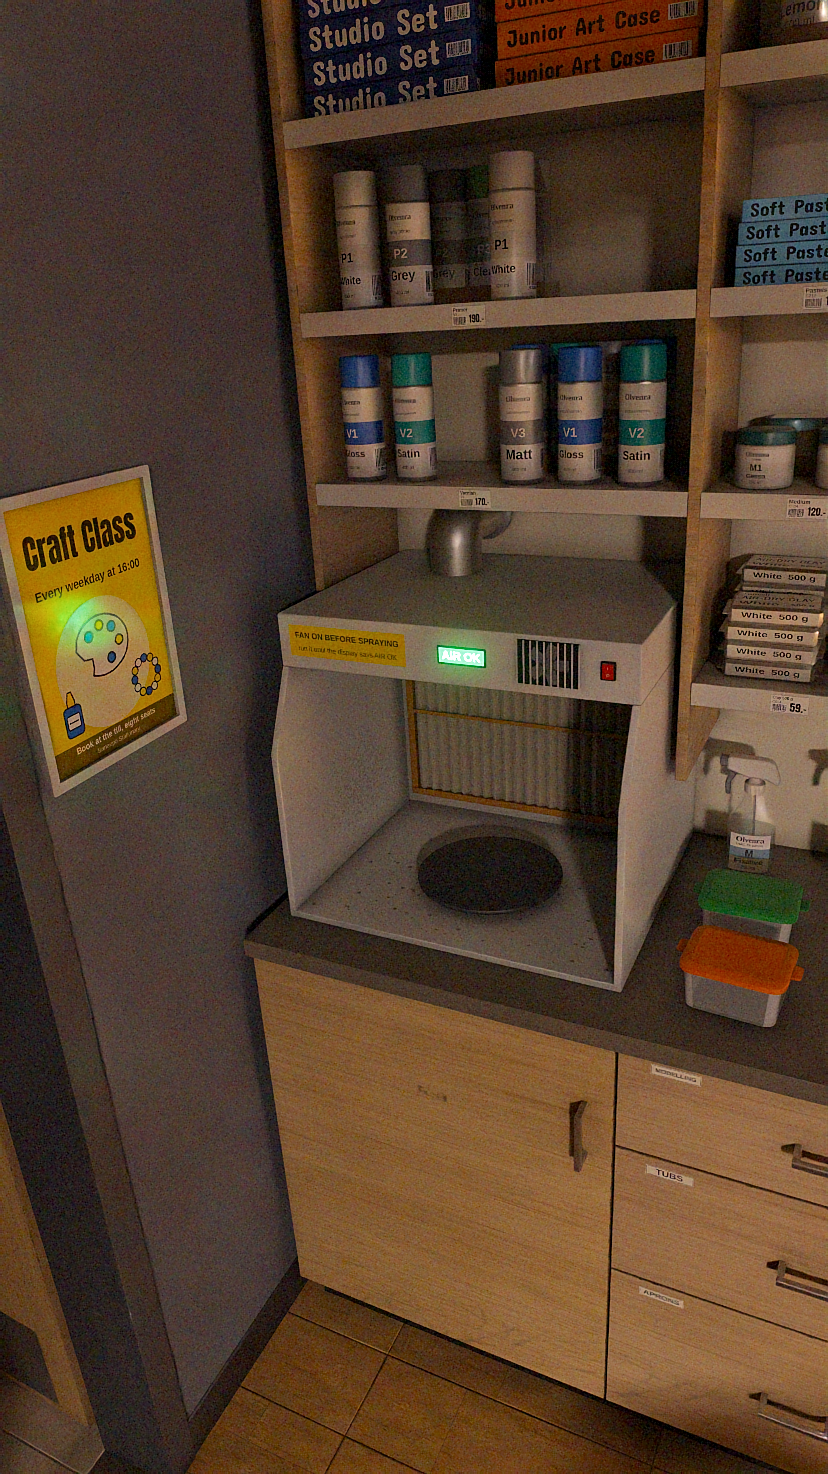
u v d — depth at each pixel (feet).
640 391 4.572
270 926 5.465
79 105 3.785
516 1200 5.267
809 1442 5.001
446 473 5.488
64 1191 4.775
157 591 4.514
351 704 5.810
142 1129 4.922
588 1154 4.918
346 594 5.323
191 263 4.476
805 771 5.711
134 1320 5.000
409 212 4.757
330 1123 5.701
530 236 4.612
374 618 4.873
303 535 5.592
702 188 4.033
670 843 5.474
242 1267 5.954
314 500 5.385
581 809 6.101
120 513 4.242
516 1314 5.622
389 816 6.452
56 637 4.002
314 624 4.986
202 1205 5.485
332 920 5.426
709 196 4.033
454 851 5.882
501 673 4.627
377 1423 5.810
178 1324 5.408
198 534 4.761
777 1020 4.518
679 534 5.524
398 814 6.515
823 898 5.402
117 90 3.947
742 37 4.166
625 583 5.211
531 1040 4.802
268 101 4.823
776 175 4.687
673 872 5.678
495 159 4.495
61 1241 4.985
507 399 4.862
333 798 5.753
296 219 4.890
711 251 4.106
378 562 6.097
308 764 5.454
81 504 4.034
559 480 4.957
